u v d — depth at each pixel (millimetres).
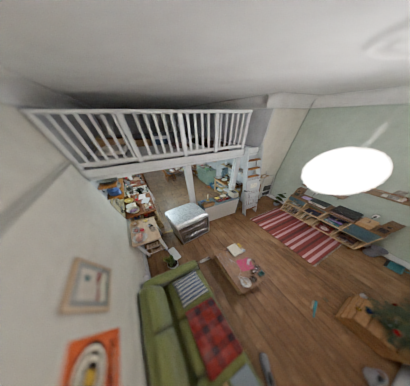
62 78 1108
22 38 554
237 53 720
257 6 413
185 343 1425
